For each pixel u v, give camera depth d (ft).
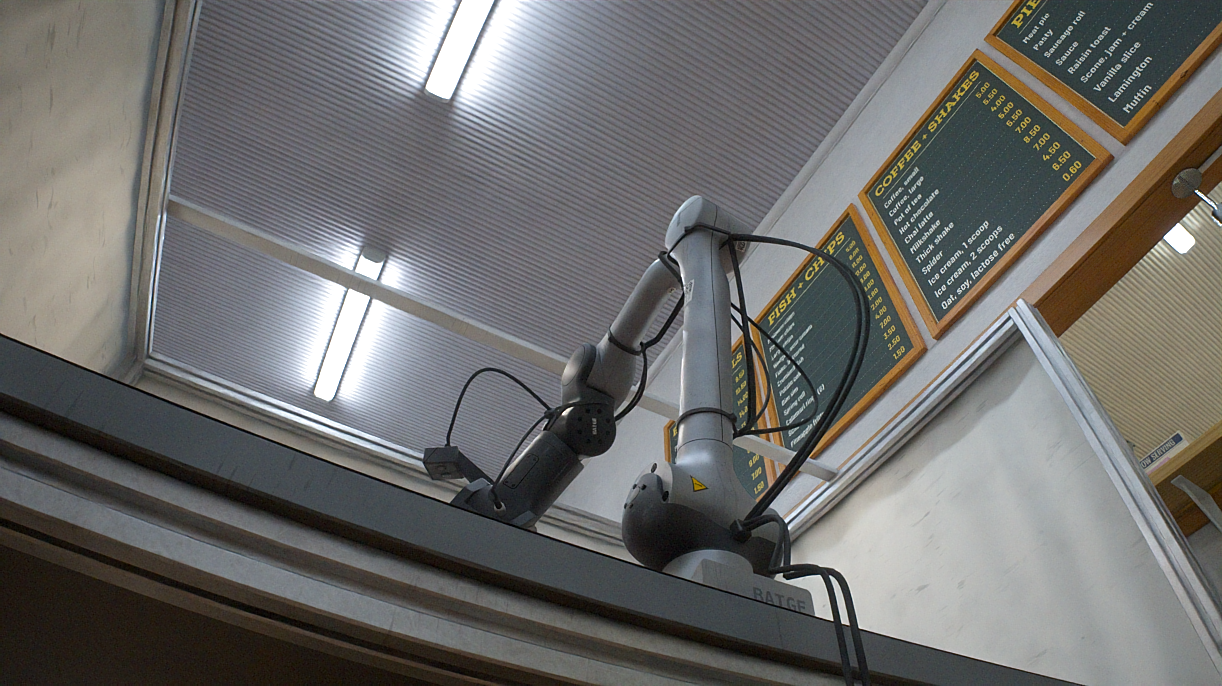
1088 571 3.429
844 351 8.771
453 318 4.498
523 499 2.486
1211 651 2.558
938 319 7.385
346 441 5.066
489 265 12.836
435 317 4.492
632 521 1.594
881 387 7.768
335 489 1.045
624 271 12.906
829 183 10.820
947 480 4.602
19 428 0.862
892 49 10.188
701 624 1.225
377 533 1.034
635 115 10.990
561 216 12.176
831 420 1.635
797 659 1.296
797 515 5.762
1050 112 6.746
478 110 10.896
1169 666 2.815
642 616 1.180
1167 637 2.883
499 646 1.041
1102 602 3.284
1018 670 1.604
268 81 10.457
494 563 1.102
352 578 1.022
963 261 7.338
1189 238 12.608
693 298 2.199
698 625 1.220
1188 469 3.935
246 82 10.431
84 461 0.887
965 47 8.696
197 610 0.949
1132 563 3.189
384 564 1.038
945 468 4.661
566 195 11.904
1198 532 4.131
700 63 10.420
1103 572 3.326
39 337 3.238
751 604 1.318
